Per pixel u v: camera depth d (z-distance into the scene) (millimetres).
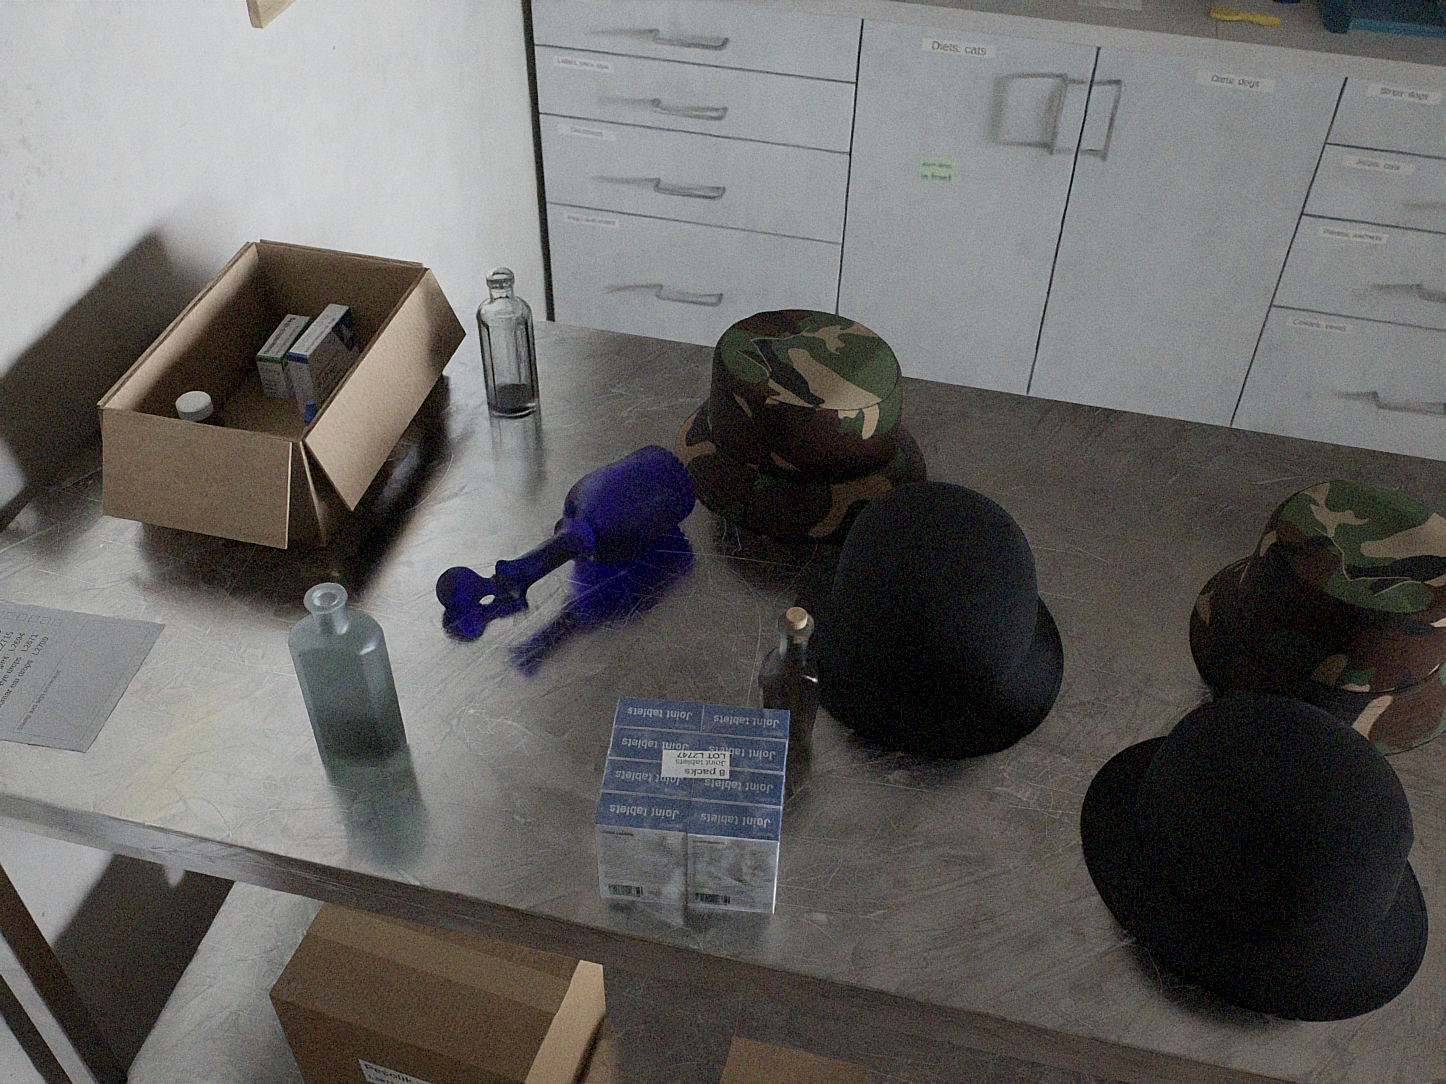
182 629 1256
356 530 1356
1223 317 2602
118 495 1292
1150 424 1505
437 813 1117
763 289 2795
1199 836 1004
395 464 1429
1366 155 2338
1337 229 2436
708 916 1055
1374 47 2235
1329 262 2481
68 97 1363
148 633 1251
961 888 1077
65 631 1250
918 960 1031
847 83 2468
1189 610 1301
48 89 1332
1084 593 1315
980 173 2522
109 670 1218
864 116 2500
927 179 2552
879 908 1063
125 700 1195
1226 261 2526
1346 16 2316
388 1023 1463
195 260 1632
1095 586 1322
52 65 1332
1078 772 1161
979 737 1172
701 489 1398
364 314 1520
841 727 1191
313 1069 1584
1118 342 2689
